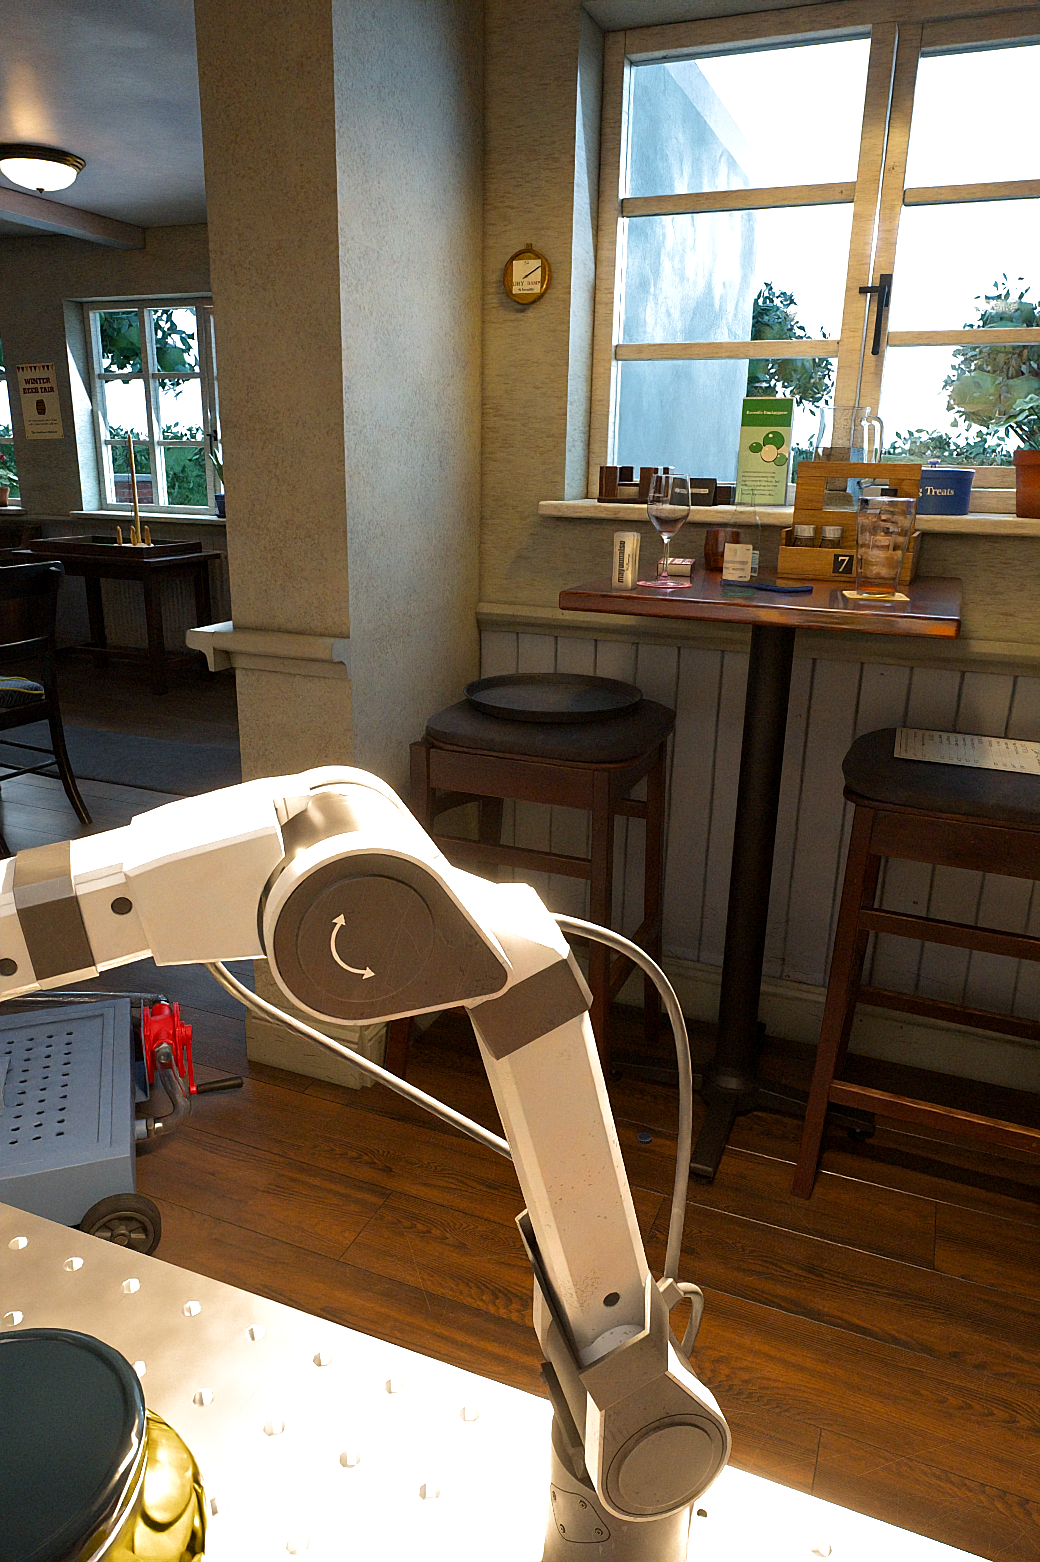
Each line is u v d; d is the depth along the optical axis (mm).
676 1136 2023
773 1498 552
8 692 3440
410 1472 575
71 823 3641
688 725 2282
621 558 1656
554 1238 412
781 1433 1409
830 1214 1821
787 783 2231
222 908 330
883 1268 1701
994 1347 1553
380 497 1923
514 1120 392
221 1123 2034
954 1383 1491
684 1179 515
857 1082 2211
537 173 2094
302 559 1883
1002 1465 1370
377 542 1934
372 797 380
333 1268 1678
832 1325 1587
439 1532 543
